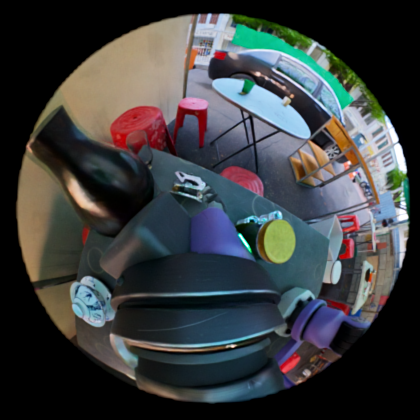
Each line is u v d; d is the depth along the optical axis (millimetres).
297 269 254
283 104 596
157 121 447
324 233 733
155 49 244
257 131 1527
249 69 1074
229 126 1411
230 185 274
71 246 436
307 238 289
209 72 1387
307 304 154
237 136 1376
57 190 279
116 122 378
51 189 232
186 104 767
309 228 301
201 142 1124
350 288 1224
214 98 1634
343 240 959
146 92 561
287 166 1446
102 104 308
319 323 94
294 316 157
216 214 54
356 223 1042
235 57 914
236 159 1247
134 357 89
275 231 99
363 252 1308
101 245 174
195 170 266
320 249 294
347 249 846
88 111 256
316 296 243
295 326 128
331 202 1588
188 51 447
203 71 2367
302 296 188
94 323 77
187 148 1154
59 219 317
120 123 381
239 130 1429
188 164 266
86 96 178
